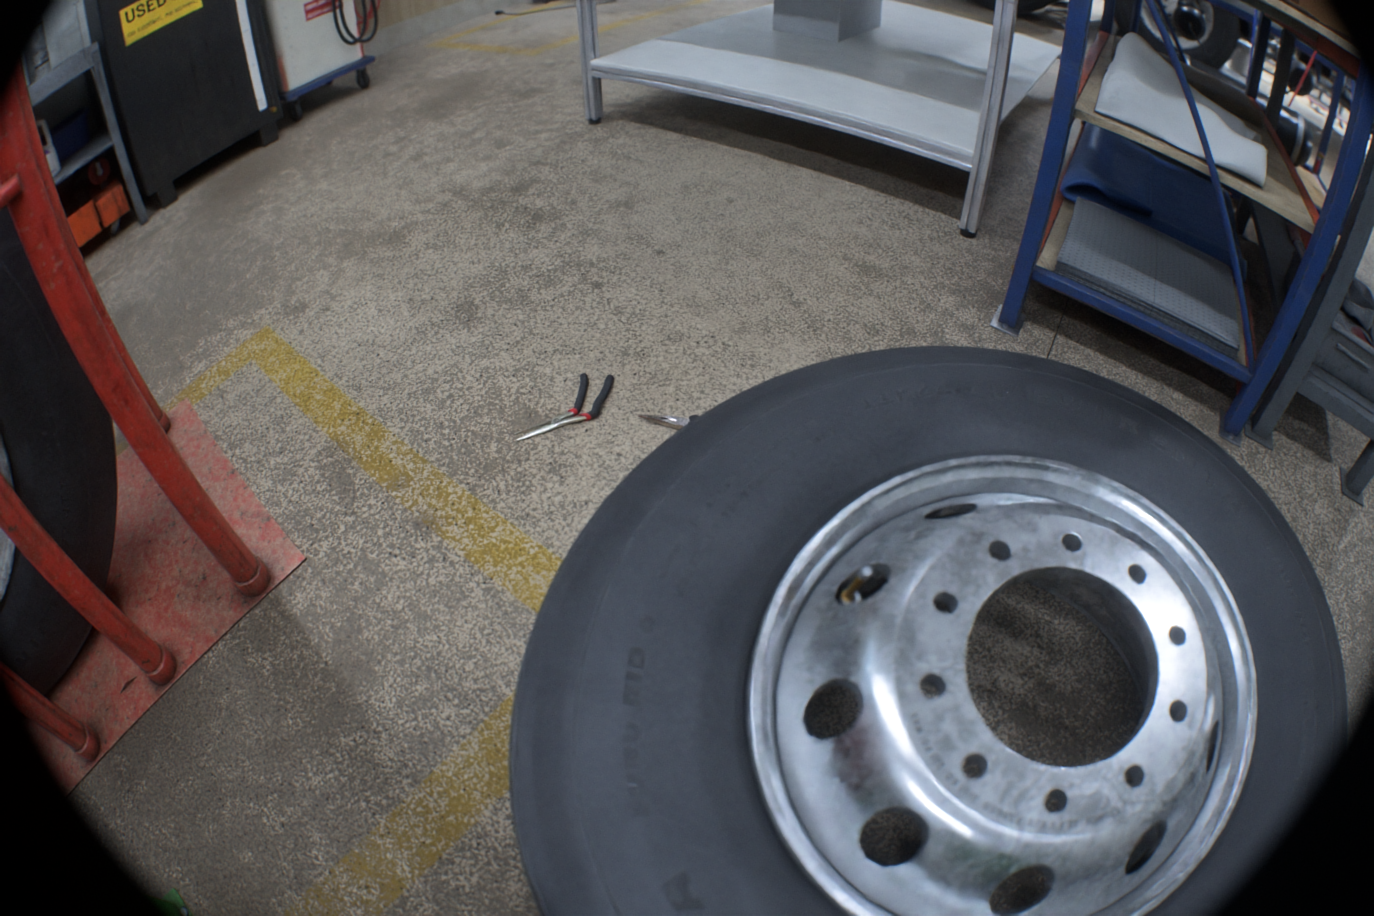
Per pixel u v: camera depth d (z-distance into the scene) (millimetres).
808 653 625
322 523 1010
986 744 482
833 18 2084
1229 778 438
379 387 1246
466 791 710
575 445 1136
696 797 496
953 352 919
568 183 1824
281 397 1230
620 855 454
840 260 1522
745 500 724
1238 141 867
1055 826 413
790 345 1310
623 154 1952
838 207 1703
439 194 1824
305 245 1672
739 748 544
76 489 684
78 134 1724
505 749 758
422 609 906
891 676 540
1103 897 393
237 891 532
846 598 676
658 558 671
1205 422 1129
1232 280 1241
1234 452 1064
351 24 2492
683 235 1604
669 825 475
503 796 709
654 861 448
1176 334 1099
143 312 1501
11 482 572
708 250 1554
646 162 1906
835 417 805
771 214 1673
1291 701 458
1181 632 533
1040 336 1327
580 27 1906
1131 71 1007
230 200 1977
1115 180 1634
